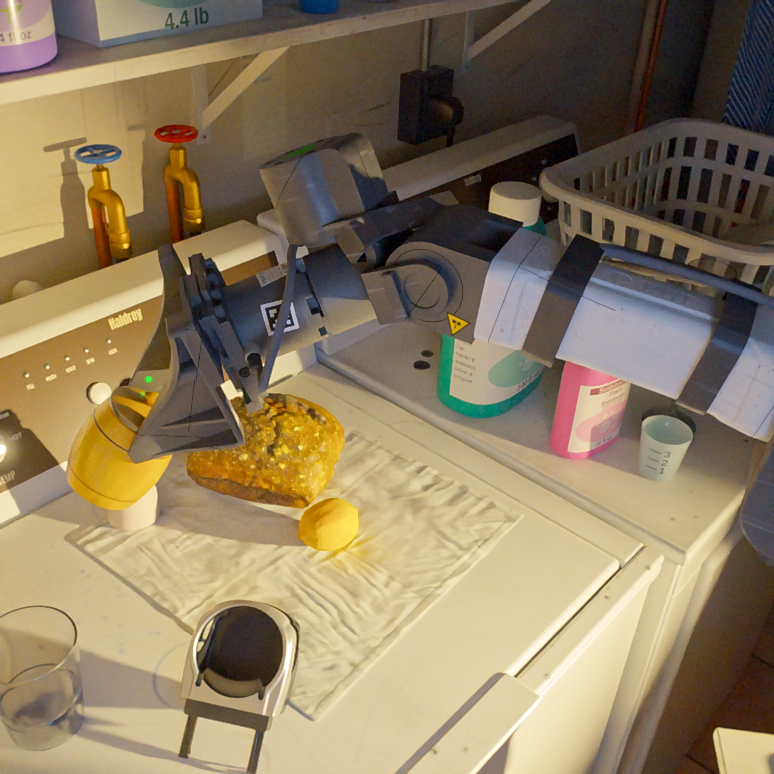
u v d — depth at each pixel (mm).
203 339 537
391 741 756
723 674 1567
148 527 956
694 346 490
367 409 1168
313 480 969
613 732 1169
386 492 1021
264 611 752
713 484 1071
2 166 1074
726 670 1575
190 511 981
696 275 505
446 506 1006
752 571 1314
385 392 1213
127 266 1107
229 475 974
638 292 504
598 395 1043
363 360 1267
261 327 571
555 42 1866
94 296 1040
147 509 940
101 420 602
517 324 526
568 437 1079
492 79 1753
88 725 755
